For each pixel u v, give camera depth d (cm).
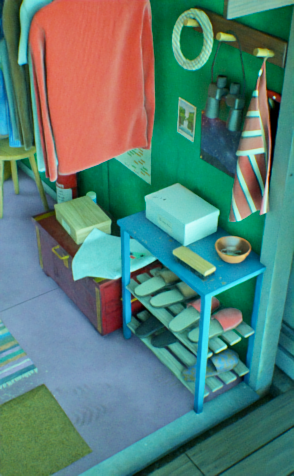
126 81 246.7
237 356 270.0
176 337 280.5
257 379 266.6
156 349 276.8
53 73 224.9
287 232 225.9
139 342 294.1
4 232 363.6
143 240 248.6
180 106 250.7
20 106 248.6
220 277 230.5
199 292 225.0
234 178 223.0
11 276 332.4
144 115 259.4
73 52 225.9
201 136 246.0
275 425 256.7
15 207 384.0
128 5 230.0
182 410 263.1
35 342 294.4
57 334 298.5
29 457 245.1
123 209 321.1
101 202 339.3
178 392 270.6
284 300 247.5
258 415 260.6
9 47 234.9
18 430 255.1
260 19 200.3
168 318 260.2
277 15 193.9
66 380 276.2
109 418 260.1
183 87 245.3
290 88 195.5
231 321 253.1
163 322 259.0
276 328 254.6
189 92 243.3
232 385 273.5
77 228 295.1
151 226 256.0
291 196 216.7
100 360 285.4
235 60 216.1
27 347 291.9
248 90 215.7
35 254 347.2
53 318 307.1
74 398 268.3
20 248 351.5
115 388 272.5
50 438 252.1
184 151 259.2
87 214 304.3
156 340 279.1
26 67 241.8
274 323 251.8
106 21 227.8
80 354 288.3
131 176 302.8
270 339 256.2
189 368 266.1
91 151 251.7
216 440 251.1
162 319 259.8
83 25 223.4
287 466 241.7
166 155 271.4
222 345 248.0
